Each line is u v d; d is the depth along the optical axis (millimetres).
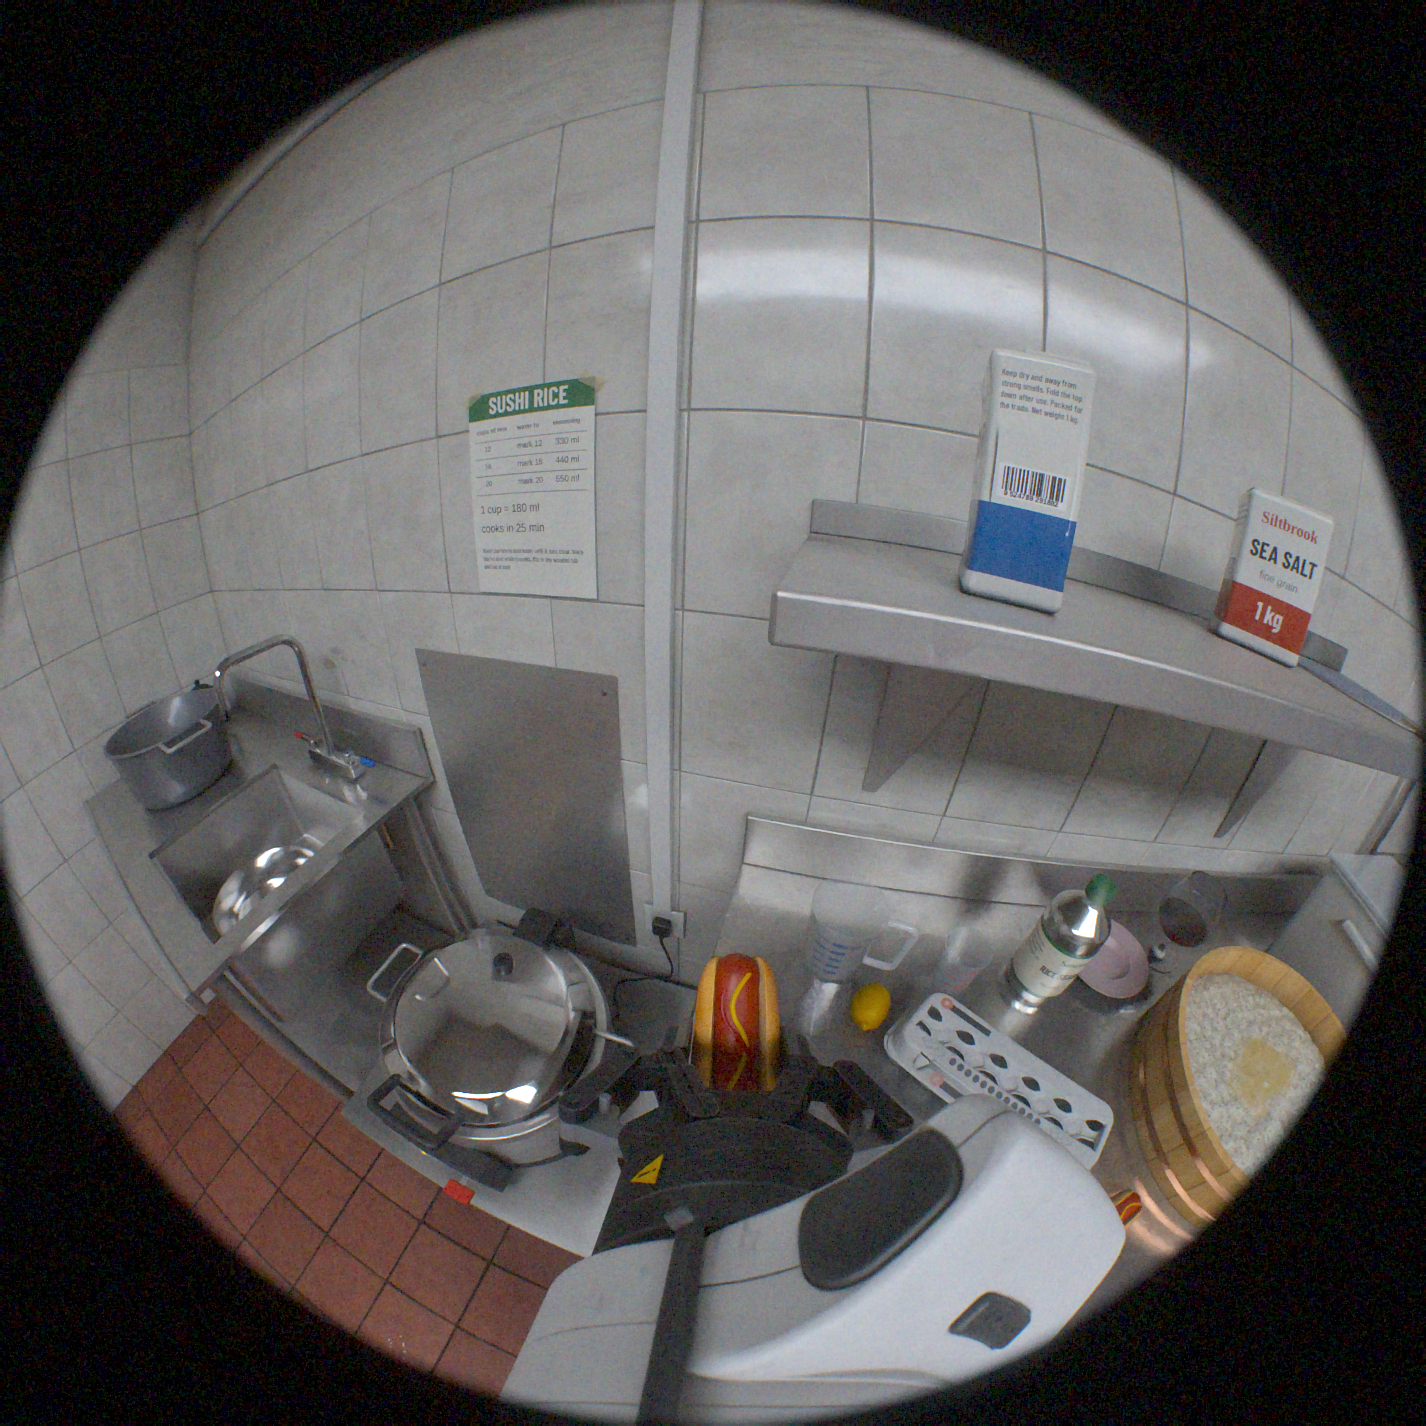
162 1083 562
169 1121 476
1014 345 352
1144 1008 417
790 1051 189
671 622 595
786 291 394
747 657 608
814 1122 131
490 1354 326
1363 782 330
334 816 849
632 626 632
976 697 543
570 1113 129
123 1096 426
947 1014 423
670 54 221
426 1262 498
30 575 350
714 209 358
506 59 234
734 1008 209
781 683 611
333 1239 457
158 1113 472
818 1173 84
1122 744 502
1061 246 270
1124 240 232
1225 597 276
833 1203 52
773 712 632
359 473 635
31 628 379
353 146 317
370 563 712
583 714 712
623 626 635
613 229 390
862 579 261
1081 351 326
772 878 709
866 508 473
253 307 510
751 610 578
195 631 915
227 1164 483
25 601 349
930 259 332
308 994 595
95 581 554
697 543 558
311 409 599
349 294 480
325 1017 860
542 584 633
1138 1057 344
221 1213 347
